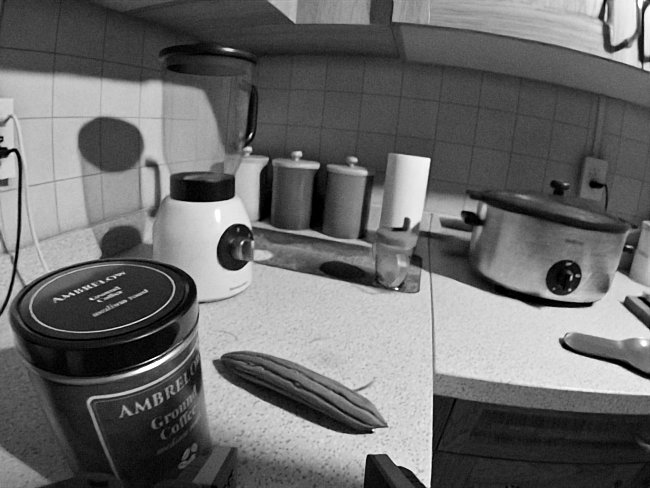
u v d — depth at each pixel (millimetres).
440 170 929
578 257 535
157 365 170
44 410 158
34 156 436
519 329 499
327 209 881
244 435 279
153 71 660
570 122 799
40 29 381
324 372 380
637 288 700
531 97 812
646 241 719
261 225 933
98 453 160
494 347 449
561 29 500
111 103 572
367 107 934
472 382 387
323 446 277
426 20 563
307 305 531
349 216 860
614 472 408
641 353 407
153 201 752
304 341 437
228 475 89
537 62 645
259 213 963
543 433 425
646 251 717
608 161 793
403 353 428
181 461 198
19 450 197
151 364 168
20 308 157
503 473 458
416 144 927
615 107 749
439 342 457
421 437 293
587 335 453
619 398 341
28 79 390
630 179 785
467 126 879
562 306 587
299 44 813
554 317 542
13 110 380
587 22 481
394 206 794
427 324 503
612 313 562
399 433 297
